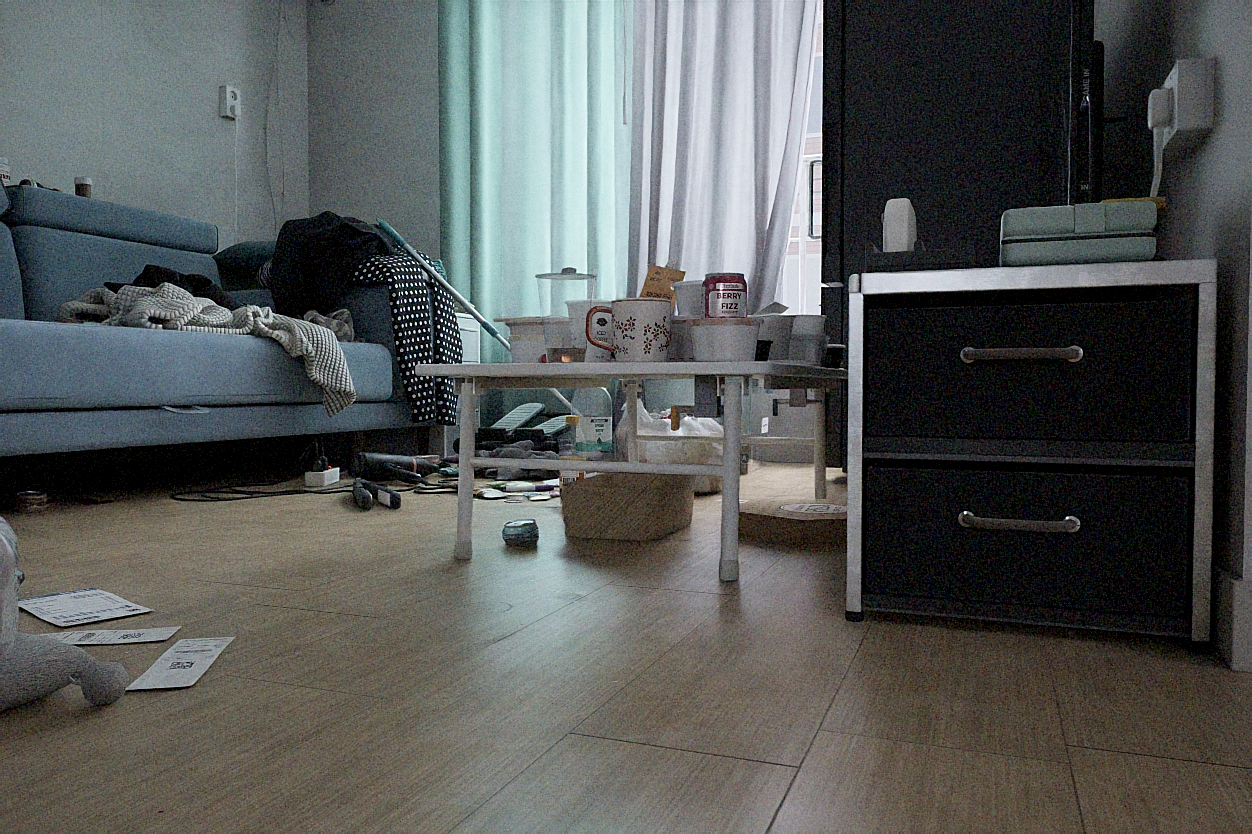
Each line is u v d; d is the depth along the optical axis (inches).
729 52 129.52
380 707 32.35
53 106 119.97
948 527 42.58
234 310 101.28
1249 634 36.25
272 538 67.87
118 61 128.79
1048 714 31.73
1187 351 38.95
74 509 83.51
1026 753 28.37
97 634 41.39
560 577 54.22
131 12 130.63
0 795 25.40
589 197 137.98
